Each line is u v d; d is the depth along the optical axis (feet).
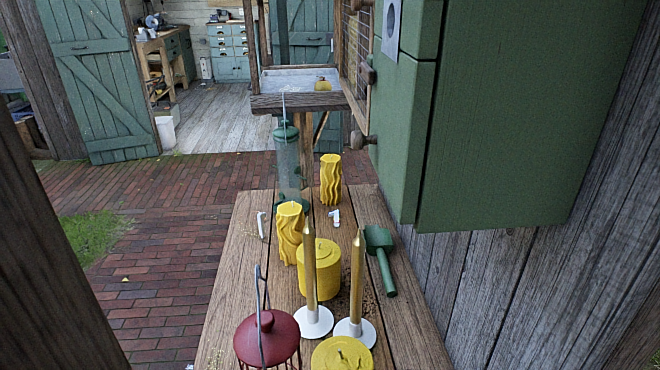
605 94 0.886
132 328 5.435
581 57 0.833
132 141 10.345
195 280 6.317
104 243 7.195
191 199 8.718
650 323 0.944
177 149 11.383
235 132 12.610
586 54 0.830
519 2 0.761
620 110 0.885
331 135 10.484
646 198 0.826
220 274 2.769
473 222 1.059
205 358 2.138
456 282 1.974
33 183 0.254
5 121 0.230
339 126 10.380
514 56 0.820
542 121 0.910
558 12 0.777
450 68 0.822
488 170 0.972
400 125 0.967
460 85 0.845
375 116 1.284
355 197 3.741
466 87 0.848
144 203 8.576
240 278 2.730
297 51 9.542
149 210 8.309
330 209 3.549
